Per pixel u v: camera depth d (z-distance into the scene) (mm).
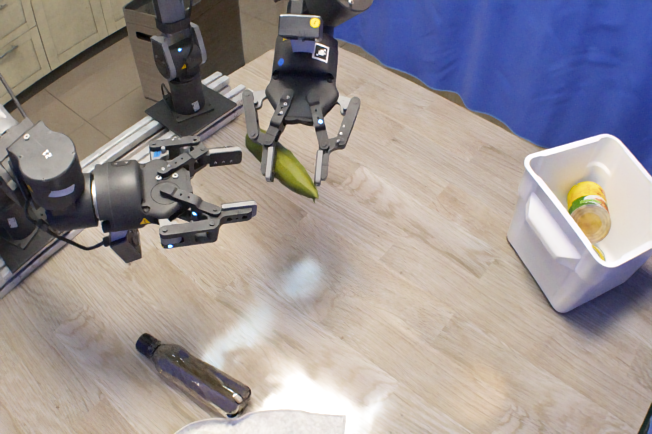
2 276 749
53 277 800
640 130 843
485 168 982
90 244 846
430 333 761
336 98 570
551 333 760
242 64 2010
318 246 857
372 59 2647
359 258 844
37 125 439
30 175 412
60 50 2396
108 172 489
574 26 805
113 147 950
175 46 883
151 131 981
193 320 765
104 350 725
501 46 951
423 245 863
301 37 490
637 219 769
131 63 2614
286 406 686
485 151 1012
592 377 709
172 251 843
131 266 821
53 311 760
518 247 837
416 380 713
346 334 758
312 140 1016
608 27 766
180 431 637
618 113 852
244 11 2957
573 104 922
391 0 1048
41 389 673
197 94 959
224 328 758
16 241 782
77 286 792
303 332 759
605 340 749
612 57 798
